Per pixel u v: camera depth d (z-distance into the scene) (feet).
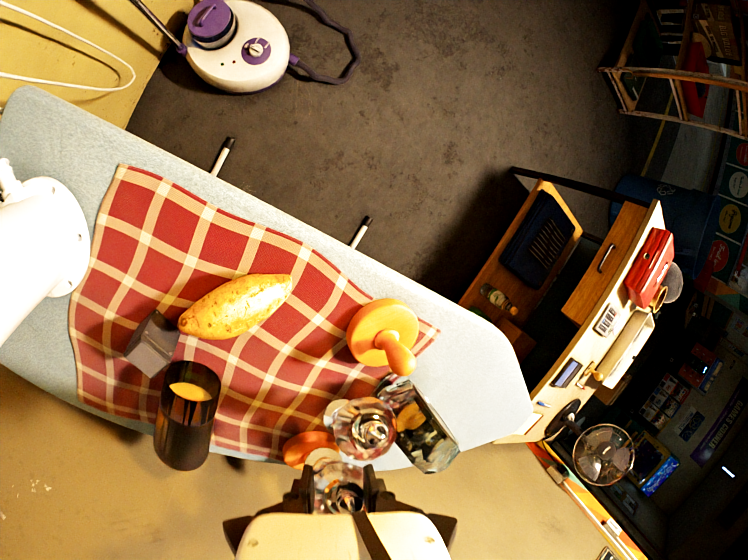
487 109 3.948
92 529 0.520
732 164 8.286
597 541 2.038
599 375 2.956
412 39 3.159
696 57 2.469
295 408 1.234
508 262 4.158
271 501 1.279
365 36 2.973
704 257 4.697
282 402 1.195
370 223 4.016
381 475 1.927
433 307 1.265
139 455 1.002
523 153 4.503
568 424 3.424
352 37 2.874
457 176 4.264
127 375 0.874
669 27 3.776
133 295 0.785
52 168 0.510
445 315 1.312
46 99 0.410
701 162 8.081
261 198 3.434
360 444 0.698
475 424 1.897
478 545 1.616
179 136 2.739
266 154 3.233
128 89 1.879
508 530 1.881
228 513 1.064
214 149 2.972
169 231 0.765
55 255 0.511
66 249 0.567
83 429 0.858
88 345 0.765
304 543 0.325
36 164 0.471
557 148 4.719
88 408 0.843
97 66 1.209
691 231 4.014
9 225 0.332
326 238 0.993
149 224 0.729
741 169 7.772
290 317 1.040
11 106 0.326
